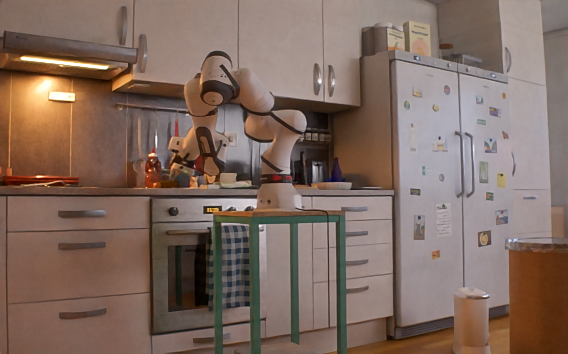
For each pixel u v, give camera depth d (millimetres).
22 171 2684
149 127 3084
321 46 3395
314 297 2943
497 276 3808
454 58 3995
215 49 2971
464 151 3658
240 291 2584
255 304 1884
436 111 3514
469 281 3625
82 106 2873
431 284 3407
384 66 3406
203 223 2570
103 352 2289
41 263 2168
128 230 2385
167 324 2440
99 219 2314
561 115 5201
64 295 2212
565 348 2097
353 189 3315
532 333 2177
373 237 3208
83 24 2566
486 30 4187
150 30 2761
